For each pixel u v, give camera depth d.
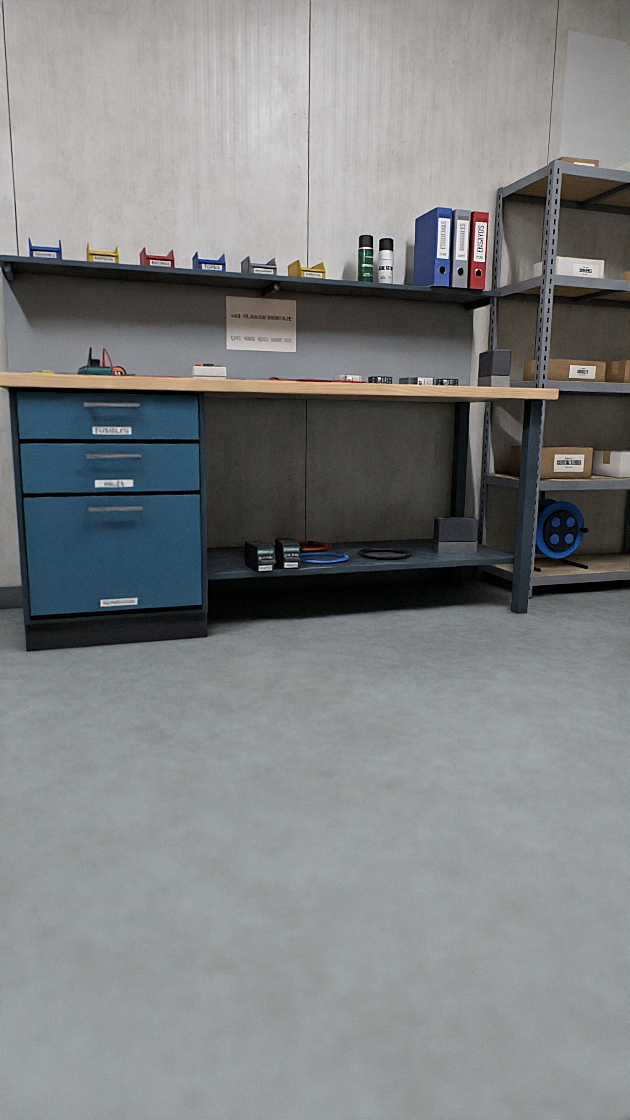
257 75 3.005
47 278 2.879
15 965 1.084
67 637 2.562
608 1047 0.955
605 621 3.008
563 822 1.491
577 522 3.527
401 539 3.602
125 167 2.919
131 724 1.940
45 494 2.943
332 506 3.459
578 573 3.451
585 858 1.369
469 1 3.212
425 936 1.156
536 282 3.170
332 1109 0.864
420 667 2.418
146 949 1.120
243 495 3.317
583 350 3.717
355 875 1.309
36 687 2.196
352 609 3.147
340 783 1.640
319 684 2.251
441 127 3.279
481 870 1.328
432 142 3.279
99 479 2.459
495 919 1.198
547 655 2.559
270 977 1.067
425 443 3.545
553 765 1.739
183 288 3.042
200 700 2.111
